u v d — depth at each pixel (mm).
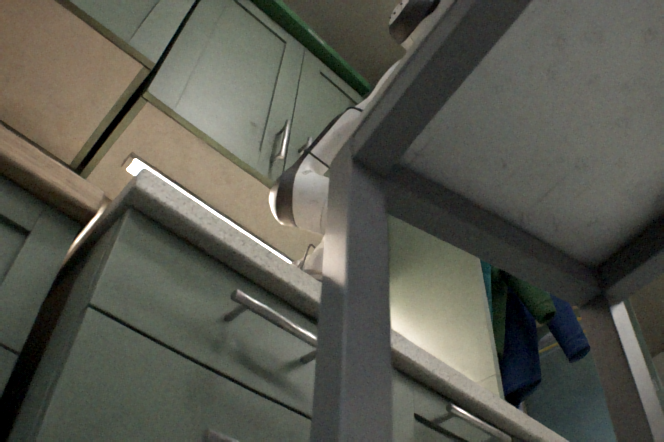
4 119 1196
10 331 483
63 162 1280
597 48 456
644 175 547
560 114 505
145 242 568
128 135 1192
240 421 536
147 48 1099
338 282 417
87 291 512
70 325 493
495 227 578
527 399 2357
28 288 518
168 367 510
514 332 1583
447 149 541
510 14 405
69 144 1240
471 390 831
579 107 498
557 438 963
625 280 603
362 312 394
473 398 825
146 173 584
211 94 1287
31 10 1012
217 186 1281
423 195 542
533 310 1432
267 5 1702
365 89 1895
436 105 465
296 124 1481
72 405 424
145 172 584
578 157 537
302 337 604
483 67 478
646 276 597
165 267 571
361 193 485
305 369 640
